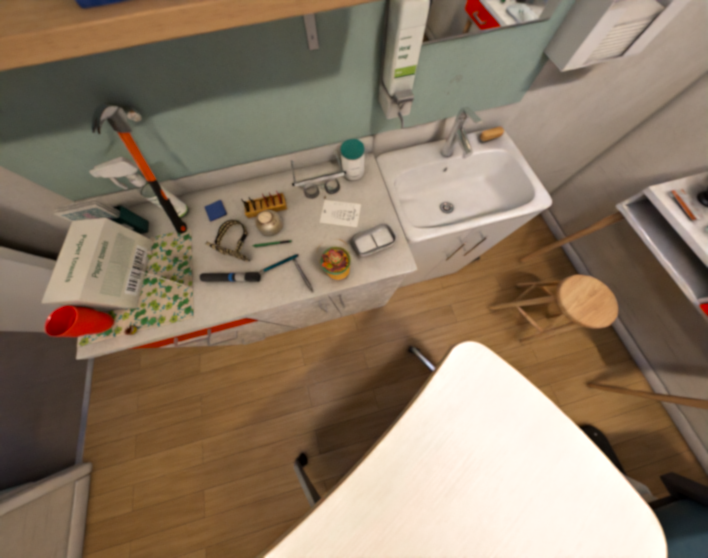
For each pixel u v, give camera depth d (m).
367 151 0.758
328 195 0.710
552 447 0.550
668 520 0.684
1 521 0.906
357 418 1.252
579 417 1.225
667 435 1.187
